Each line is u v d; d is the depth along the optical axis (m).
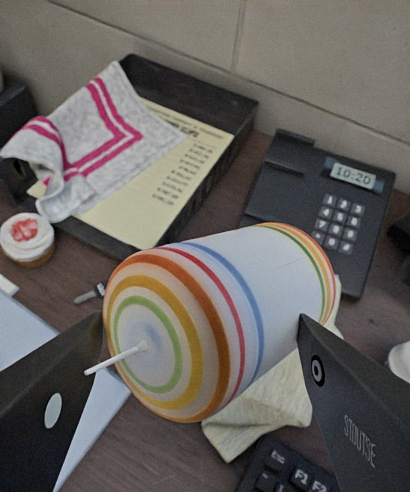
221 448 0.416
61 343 0.101
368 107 0.593
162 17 0.657
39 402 0.086
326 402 0.102
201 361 0.097
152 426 0.433
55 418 0.093
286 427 0.442
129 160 0.634
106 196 0.592
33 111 1.003
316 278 0.135
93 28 0.748
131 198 0.597
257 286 0.109
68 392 0.099
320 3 0.523
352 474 0.090
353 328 0.514
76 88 0.901
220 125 0.703
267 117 0.697
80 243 0.554
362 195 0.561
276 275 0.118
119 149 0.645
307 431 0.442
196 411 0.103
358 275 0.526
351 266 0.530
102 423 0.419
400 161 0.630
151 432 0.430
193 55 0.680
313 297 0.131
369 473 0.083
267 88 0.655
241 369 0.099
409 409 0.076
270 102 0.671
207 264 0.104
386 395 0.081
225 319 0.095
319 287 0.136
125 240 0.555
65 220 0.568
